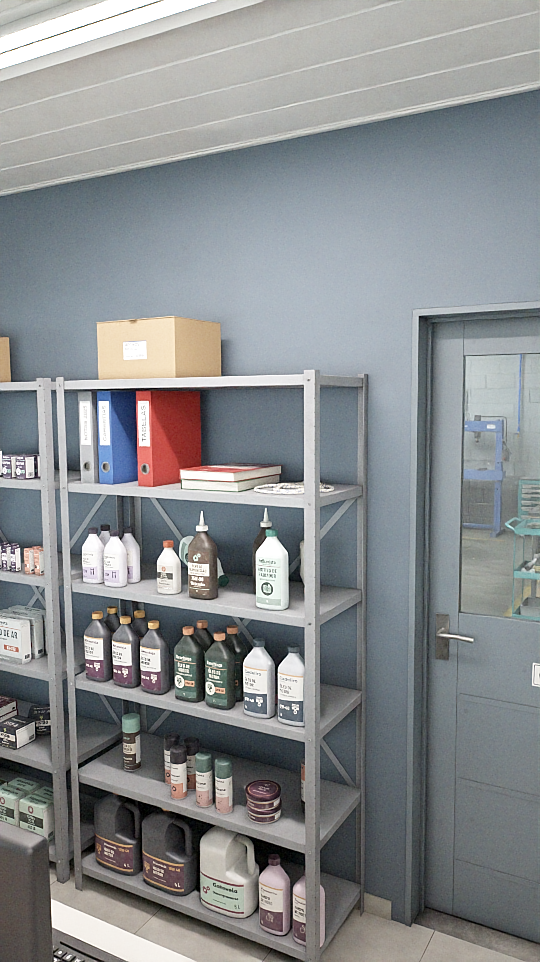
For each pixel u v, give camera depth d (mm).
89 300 3010
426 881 2665
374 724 2578
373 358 2451
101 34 1723
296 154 2513
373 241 2413
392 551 2485
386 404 2445
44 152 2660
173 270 2799
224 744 2898
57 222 3052
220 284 2706
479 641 2489
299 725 2294
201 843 2533
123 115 2323
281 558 2272
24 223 3141
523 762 2457
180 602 2433
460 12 1721
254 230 2618
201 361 2546
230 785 2467
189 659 2471
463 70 2023
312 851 2275
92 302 3004
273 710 2369
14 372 3254
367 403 2474
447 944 2499
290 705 2297
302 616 2228
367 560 2532
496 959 2431
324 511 2592
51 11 1672
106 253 2945
